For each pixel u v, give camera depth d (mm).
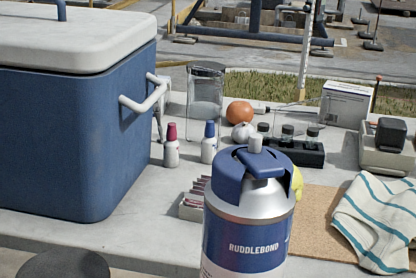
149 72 830
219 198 338
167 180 873
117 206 787
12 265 551
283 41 4871
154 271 681
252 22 4846
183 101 1249
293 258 685
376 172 924
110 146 706
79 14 804
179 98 1268
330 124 1148
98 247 689
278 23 6497
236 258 341
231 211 330
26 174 719
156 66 3850
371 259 662
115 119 708
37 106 663
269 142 967
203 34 5000
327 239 723
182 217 760
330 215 783
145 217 762
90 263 427
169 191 838
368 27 5729
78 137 669
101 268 422
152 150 981
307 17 2674
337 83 1152
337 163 967
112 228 731
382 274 655
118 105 710
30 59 635
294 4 7256
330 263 678
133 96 769
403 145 908
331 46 4798
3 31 670
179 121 1126
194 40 5009
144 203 799
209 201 342
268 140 980
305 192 847
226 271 348
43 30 685
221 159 341
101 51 630
